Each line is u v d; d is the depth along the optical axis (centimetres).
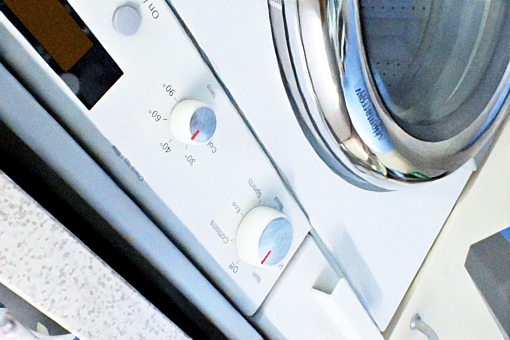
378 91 50.1
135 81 36.5
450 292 80.0
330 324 58.2
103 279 32.8
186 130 38.0
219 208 43.9
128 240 39.1
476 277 7.1
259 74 44.8
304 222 51.9
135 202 39.8
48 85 32.4
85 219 42.1
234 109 43.1
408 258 68.5
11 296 49.4
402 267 67.8
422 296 72.0
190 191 41.5
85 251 31.6
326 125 48.3
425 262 72.4
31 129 32.4
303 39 43.9
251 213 45.9
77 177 35.1
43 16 31.4
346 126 48.0
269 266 46.1
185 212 41.5
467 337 87.9
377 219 61.7
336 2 42.7
